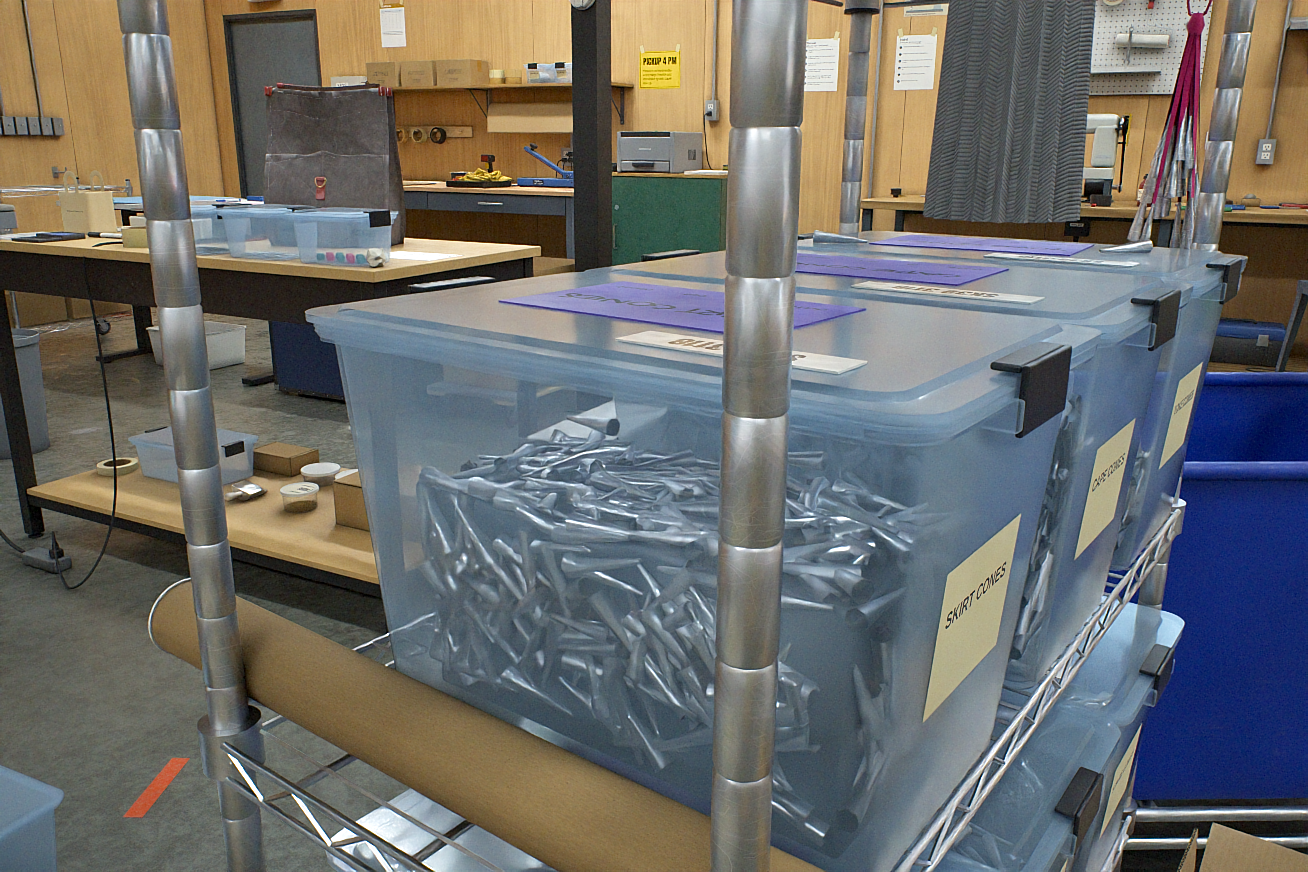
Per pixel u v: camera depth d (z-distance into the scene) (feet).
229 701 2.235
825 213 19.634
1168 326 2.364
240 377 17.196
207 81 26.072
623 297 2.244
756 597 1.280
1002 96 1.103
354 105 8.512
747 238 1.162
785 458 1.256
